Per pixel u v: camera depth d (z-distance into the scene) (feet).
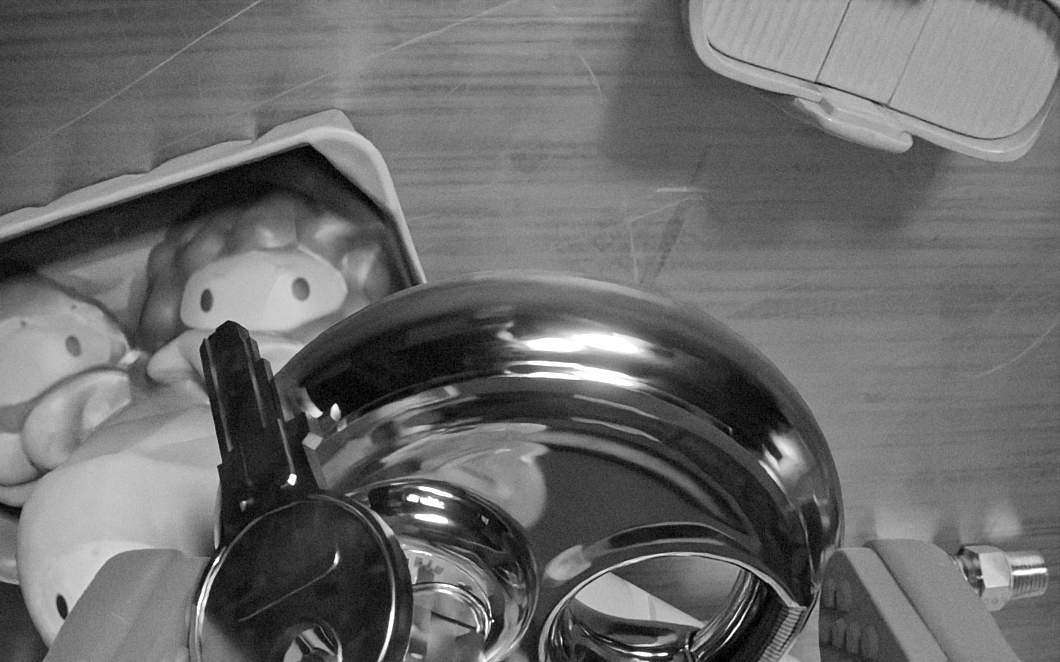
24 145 0.734
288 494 0.317
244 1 0.692
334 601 0.294
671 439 0.330
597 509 0.345
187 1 0.690
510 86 0.732
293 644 0.376
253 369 0.347
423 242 0.790
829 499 0.356
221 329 0.360
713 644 0.405
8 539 0.713
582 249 0.799
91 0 0.685
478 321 0.327
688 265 0.810
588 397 0.324
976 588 0.938
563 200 0.778
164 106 0.726
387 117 0.739
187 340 0.614
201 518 0.541
